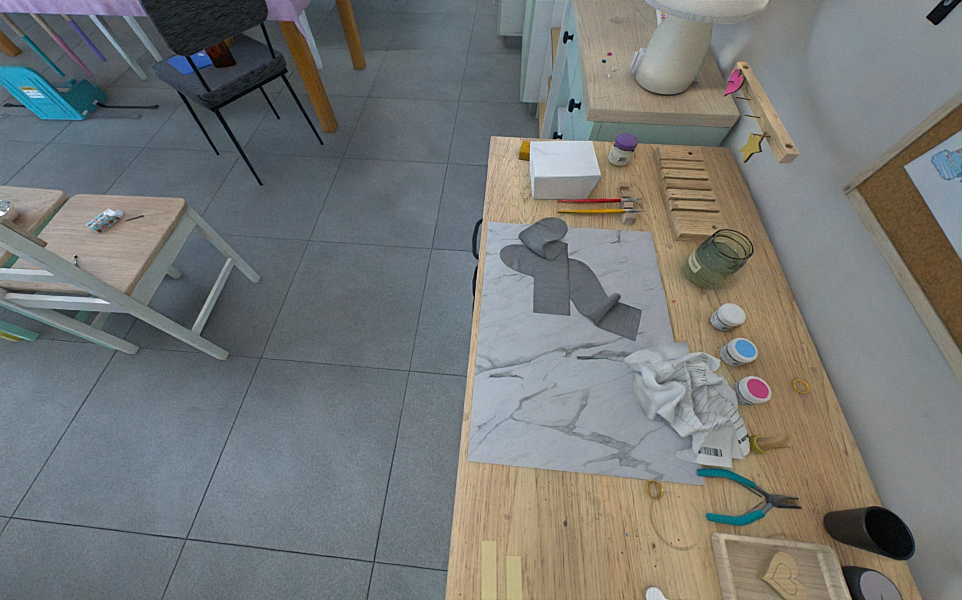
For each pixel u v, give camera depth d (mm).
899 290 440
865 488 437
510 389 503
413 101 2153
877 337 461
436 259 1552
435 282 1492
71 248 1025
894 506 428
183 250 1596
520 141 781
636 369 512
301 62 1675
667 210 672
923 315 405
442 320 1401
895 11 470
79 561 1024
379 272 1521
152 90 2251
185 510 1085
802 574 392
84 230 1059
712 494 436
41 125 2081
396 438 1184
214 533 1054
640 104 760
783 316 557
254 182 1813
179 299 1466
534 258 614
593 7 993
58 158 1929
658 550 408
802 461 453
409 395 1253
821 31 579
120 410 1241
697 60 716
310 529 1056
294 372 1302
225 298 1466
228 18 1297
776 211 642
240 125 2055
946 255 391
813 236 564
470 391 504
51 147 1977
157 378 1297
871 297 472
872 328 468
